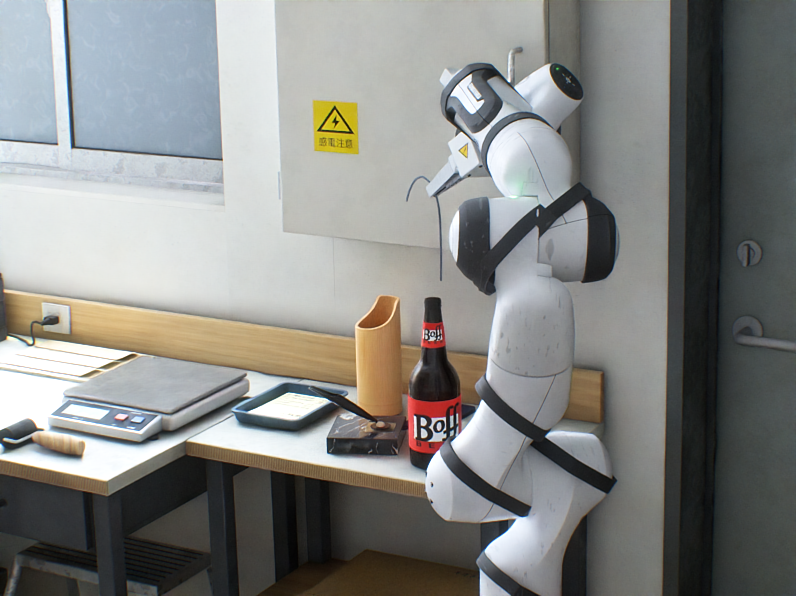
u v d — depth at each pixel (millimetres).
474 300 3346
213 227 3593
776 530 3304
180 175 3737
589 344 3253
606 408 3265
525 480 2455
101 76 3789
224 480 3229
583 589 3310
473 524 3456
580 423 3248
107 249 3735
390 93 3168
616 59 3106
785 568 3312
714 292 3243
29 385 3528
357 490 3567
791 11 3077
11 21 3905
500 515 2471
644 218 3147
